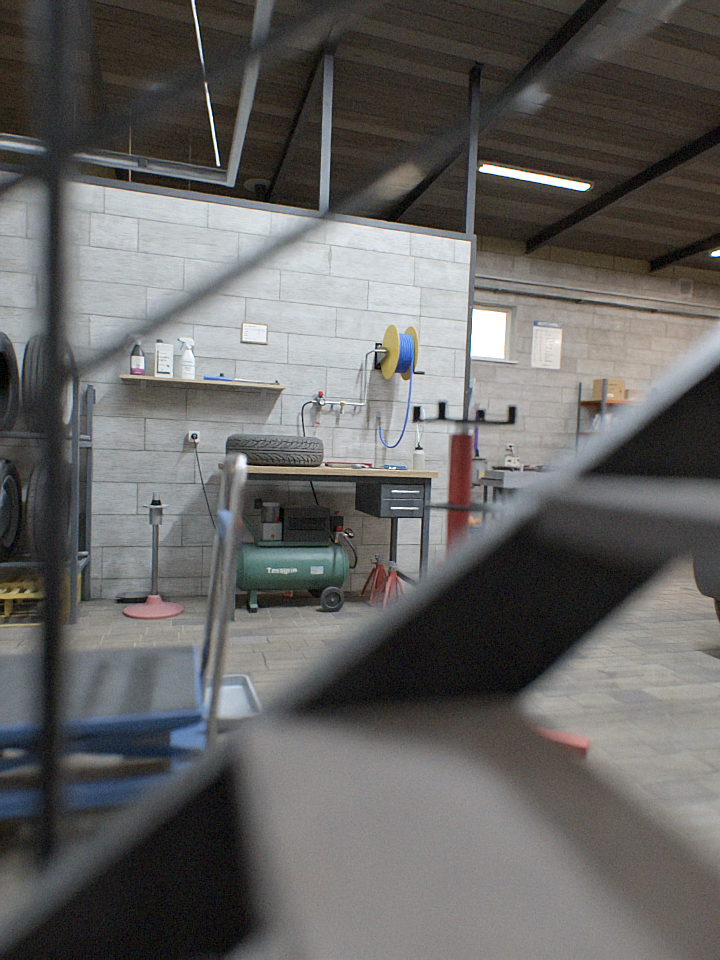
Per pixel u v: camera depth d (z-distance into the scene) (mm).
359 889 282
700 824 1589
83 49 4355
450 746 426
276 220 3853
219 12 3785
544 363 7754
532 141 5179
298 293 3921
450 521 1858
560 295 7626
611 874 299
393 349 3831
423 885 287
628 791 376
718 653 3057
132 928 436
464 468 1837
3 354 3378
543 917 269
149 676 1588
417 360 3796
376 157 5556
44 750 457
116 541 3700
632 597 544
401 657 483
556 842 323
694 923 269
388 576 3701
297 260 3906
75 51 438
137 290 3644
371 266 4048
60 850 464
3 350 3187
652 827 339
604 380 7429
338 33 3734
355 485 4112
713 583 2897
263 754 405
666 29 3791
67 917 423
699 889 291
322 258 3951
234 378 3839
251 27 3910
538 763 406
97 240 3566
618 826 339
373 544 4176
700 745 2038
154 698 1450
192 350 3758
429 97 4600
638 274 8081
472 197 4270
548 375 7787
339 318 4008
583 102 4592
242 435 3363
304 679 476
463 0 3612
